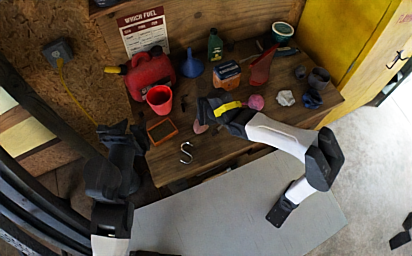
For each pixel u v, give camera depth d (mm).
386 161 1697
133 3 589
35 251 765
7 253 1222
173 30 902
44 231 926
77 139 1279
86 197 1548
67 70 832
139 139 459
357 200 1537
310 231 721
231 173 835
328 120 1616
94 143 1388
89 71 903
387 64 1131
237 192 799
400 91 2140
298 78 998
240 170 841
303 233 718
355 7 782
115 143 423
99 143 1417
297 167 845
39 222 879
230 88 955
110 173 328
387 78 1469
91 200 1539
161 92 888
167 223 741
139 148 457
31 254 759
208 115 700
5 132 1039
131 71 804
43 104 913
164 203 776
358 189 1582
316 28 1090
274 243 706
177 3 791
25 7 508
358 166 1683
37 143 1291
